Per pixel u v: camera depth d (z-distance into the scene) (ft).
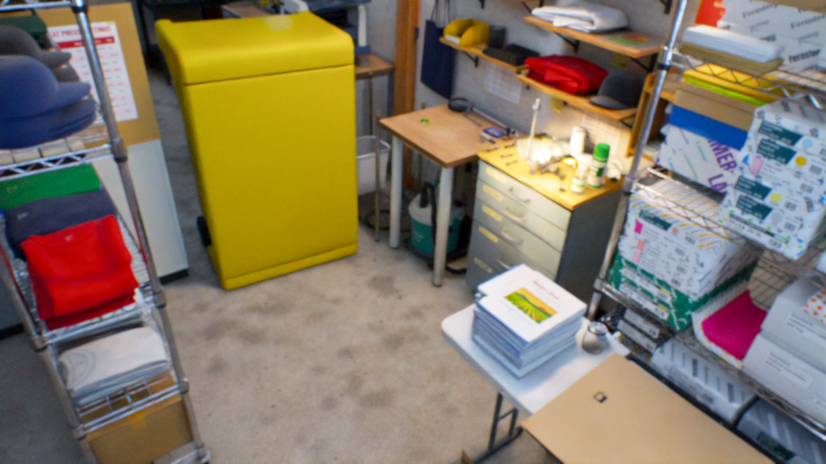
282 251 10.387
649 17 7.575
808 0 4.362
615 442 5.051
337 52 9.047
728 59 4.466
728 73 5.429
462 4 10.370
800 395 4.810
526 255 8.766
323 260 10.984
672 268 5.463
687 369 5.760
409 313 9.995
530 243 8.592
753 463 4.948
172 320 9.545
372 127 12.648
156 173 9.237
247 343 9.196
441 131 9.894
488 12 9.909
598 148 7.723
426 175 12.423
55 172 6.859
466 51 9.651
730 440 5.135
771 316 4.809
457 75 11.083
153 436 6.489
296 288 10.400
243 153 9.069
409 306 10.149
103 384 5.925
